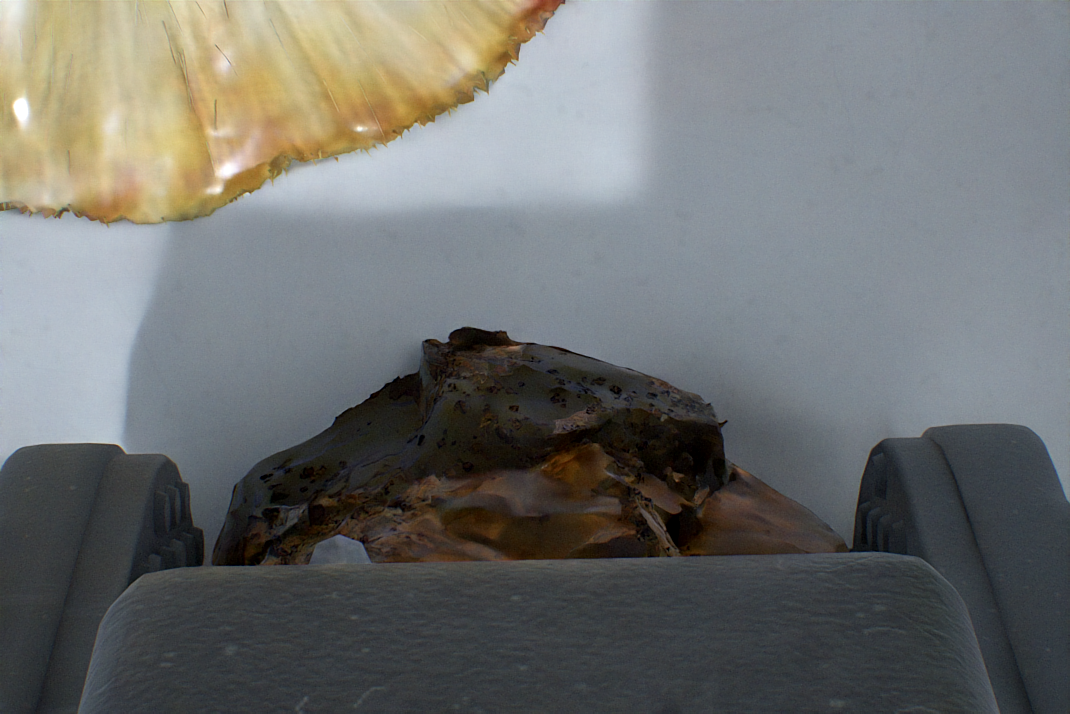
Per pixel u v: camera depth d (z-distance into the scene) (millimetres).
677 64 172
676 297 177
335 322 177
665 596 84
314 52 168
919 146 174
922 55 172
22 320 176
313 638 82
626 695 79
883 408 180
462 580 85
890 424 181
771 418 180
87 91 167
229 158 170
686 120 173
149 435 179
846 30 172
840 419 180
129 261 175
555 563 86
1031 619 131
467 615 83
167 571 86
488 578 85
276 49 167
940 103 173
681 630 82
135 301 176
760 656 80
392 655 81
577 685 79
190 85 168
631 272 176
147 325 176
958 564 138
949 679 79
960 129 174
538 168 174
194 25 166
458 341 177
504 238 175
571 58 171
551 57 171
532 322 177
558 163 174
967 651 82
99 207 170
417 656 81
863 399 180
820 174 175
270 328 177
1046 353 180
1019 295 178
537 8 166
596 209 175
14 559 139
